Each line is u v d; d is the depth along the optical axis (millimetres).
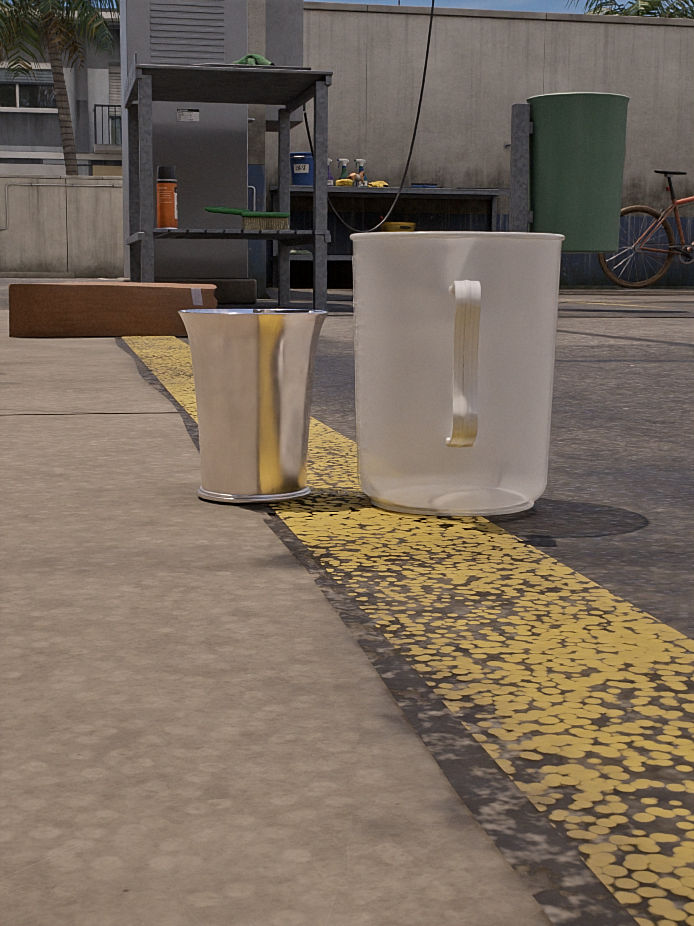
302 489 729
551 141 4535
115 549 597
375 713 377
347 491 772
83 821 301
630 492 775
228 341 694
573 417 1180
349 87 10852
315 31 10736
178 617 480
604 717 381
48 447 941
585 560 590
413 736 358
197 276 5252
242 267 5281
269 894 267
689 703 394
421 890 269
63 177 25091
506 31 11038
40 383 1478
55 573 549
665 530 660
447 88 11010
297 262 10974
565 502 739
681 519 690
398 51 10888
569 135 4502
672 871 283
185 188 5195
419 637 450
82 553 588
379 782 326
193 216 5216
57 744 350
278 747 349
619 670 426
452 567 574
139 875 275
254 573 551
